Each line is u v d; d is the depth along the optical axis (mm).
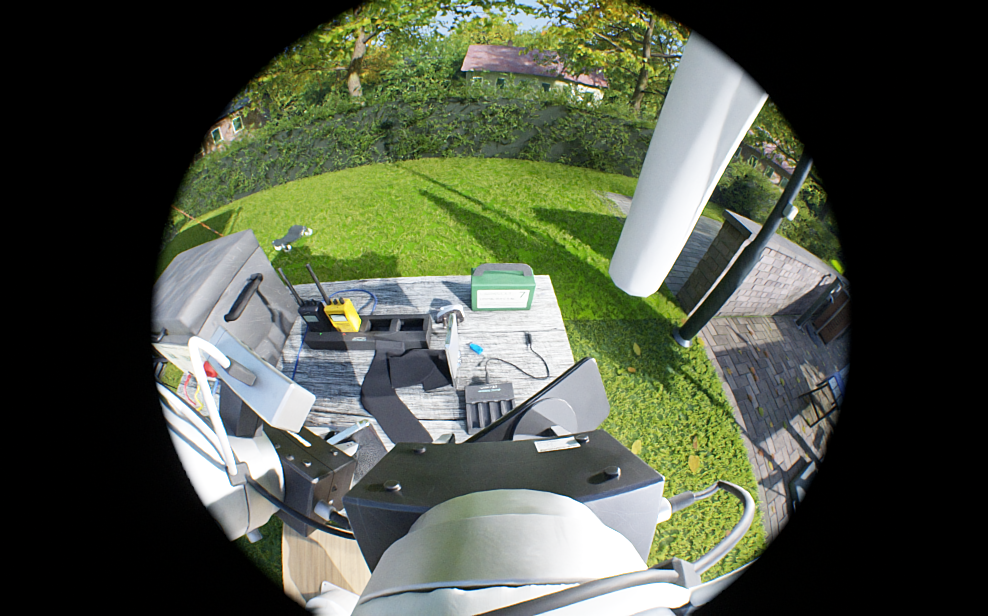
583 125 3429
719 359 1489
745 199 4139
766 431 1083
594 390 211
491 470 85
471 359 533
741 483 880
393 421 426
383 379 475
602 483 67
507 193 2821
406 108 2912
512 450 103
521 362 537
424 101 2789
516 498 55
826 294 1395
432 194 2715
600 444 98
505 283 557
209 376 282
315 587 235
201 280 244
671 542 743
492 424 170
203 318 243
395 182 2985
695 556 650
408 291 647
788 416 1129
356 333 502
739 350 1555
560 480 73
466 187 2915
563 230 2308
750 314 1837
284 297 500
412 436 413
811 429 1006
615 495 60
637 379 1362
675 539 750
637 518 59
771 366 1464
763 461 941
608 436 105
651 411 1204
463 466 89
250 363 89
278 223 2357
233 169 2741
